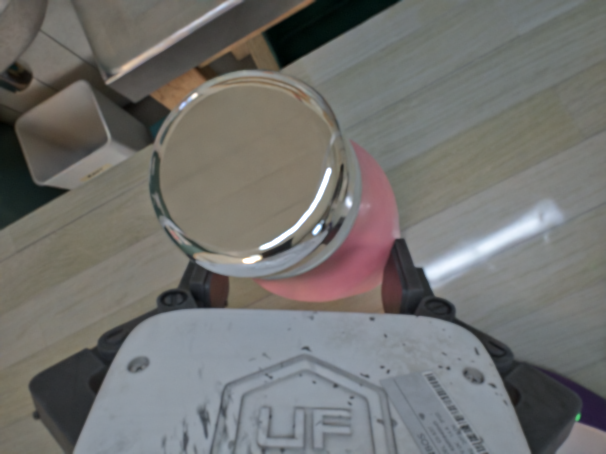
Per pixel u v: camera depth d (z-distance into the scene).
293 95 0.111
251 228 0.109
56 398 0.131
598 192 0.294
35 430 0.360
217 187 0.112
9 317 0.378
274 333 0.124
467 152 0.315
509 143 0.310
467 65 0.323
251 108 0.113
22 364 0.370
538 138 0.306
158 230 0.359
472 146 0.315
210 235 0.111
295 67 0.351
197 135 0.115
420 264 0.313
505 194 0.306
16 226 0.388
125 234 0.365
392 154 0.326
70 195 0.380
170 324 0.127
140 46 0.356
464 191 0.312
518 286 0.298
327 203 0.106
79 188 0.379
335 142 0.108
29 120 1.174
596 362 0.283
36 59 1.097
